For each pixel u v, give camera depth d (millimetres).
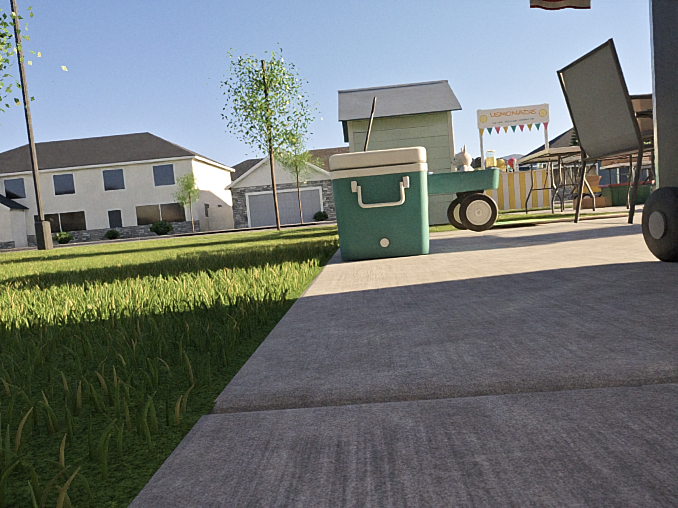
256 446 383
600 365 499
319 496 306
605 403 406
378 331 728
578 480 299
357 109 5064
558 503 278
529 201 9822
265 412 451
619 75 2572
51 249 10951
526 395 438
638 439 342
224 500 311
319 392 496
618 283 952
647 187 7347
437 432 380
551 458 327
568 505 275
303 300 1077
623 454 324
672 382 466
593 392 432
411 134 4982
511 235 2693
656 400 404
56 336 797
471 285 1083
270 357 637
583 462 319
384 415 421
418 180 1908
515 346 591
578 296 859
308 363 595
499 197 9841
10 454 372
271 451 372
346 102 5267
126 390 515
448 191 3391
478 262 1521
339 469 337
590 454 328
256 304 993
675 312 688
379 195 1919
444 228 4317
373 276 1397
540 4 1262
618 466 311
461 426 387
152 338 759
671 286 877
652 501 272
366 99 5276
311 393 495
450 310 835
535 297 884
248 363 621
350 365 572
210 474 345
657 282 927
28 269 3217
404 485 310
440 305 886
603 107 2799
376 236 1937
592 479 299
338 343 678
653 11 1212
